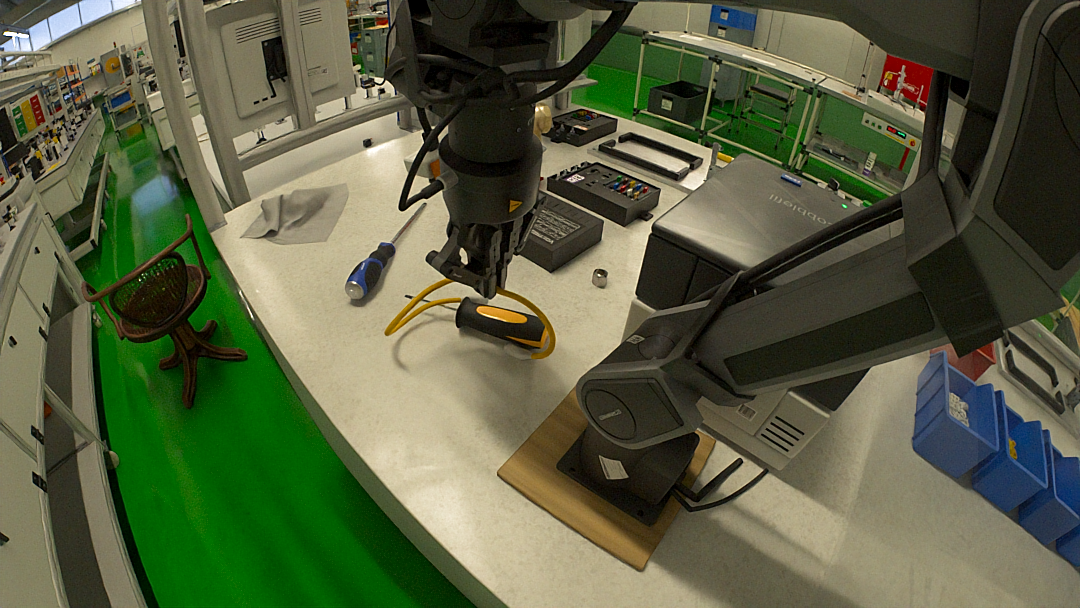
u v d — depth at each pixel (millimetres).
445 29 209
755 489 341
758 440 351
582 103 4429
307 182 784
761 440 349
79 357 1344
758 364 182
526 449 373
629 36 5719
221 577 978
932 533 265
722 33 4203
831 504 318
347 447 591
